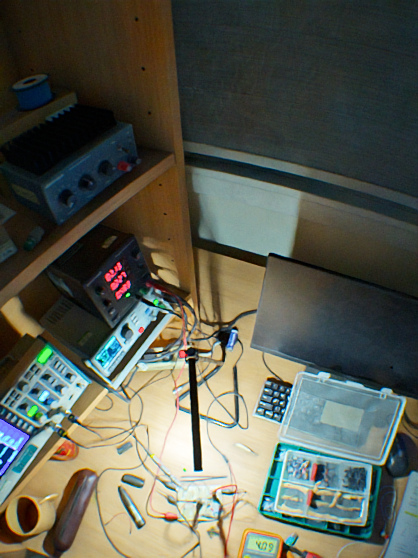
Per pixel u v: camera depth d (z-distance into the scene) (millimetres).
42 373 499
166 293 738
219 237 1248
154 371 918
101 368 574
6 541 587
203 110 820
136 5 308
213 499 695
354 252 1036
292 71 655
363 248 1007
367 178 781
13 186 371
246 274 1120
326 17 537
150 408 852
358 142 720
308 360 804
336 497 648
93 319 609
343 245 1034
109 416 837
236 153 883
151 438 802
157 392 879
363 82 609
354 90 631
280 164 855
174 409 850
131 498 699
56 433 559
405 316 580
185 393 864
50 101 393
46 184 326
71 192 359
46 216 373
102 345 563
